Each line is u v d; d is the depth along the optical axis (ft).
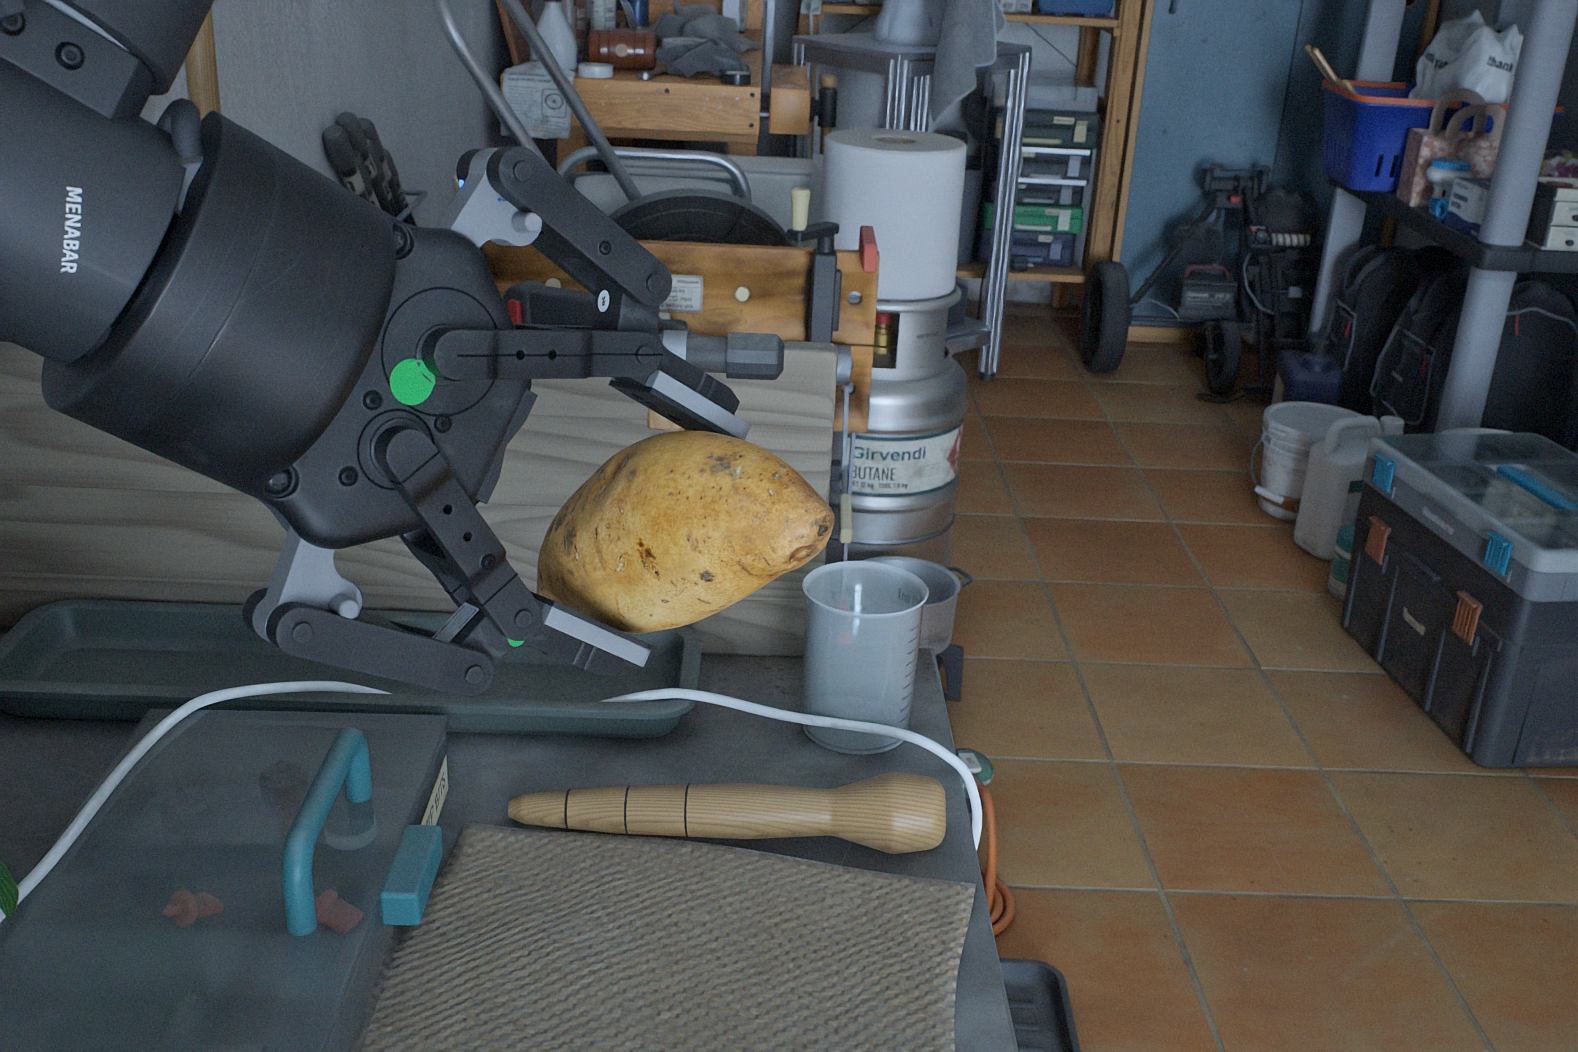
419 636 1.273
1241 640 9.112
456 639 1.325
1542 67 9.375
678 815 2.092
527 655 2.546
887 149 7.857
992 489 11.128
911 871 2.084
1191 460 11.898
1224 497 11.212
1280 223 13.629
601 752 2.321
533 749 2.319
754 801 2.091
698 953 1.898
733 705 2.321
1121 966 6.314
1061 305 15.900
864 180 7.912
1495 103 11.104
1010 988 6.133
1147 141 14.163
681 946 1.908
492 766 2.271
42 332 1.055
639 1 11.875
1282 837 7.231
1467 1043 5.991
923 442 8.362
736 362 2.216
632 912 1.962
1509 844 7.272
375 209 1.182
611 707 2.302
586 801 2.108
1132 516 10.789
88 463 2.464
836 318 6.740
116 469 2.469
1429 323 10.911
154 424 1.093
